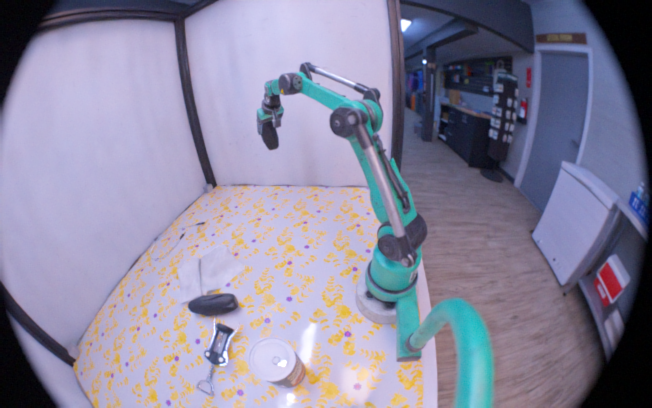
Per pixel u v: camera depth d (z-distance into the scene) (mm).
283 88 383
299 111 748
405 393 230
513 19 862
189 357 298
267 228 688
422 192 2106
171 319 375
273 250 595
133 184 552
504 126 1806
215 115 819
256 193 911
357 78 646
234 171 979
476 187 2094
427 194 2062
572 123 782
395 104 619
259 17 547
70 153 263
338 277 494
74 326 202
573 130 791
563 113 889
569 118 811
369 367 291
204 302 381
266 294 462
